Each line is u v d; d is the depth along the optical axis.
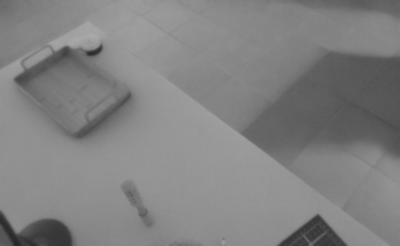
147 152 0.714
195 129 0.747
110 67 0.876
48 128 0.760
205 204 0.640
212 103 1.766
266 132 1.643
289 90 1.806
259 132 1.644
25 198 0.657
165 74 1.905
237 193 0.652
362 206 1.402
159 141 0.730
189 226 0.615
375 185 1.458
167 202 0.644
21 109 0.797
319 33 2.087
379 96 1.763
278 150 1.579
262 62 1.943
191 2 2.325
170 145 0.723
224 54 1.993
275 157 1.556
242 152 0.708
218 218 0.622
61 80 0.846
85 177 0.682
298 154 1.563
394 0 2.275
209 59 1.970
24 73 0.839
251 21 2.178
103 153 0.716
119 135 0.743
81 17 2.254
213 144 0.722
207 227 0.613
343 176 1.488
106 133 0.747
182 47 2.041
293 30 2.112
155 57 1.994
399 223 1.355
